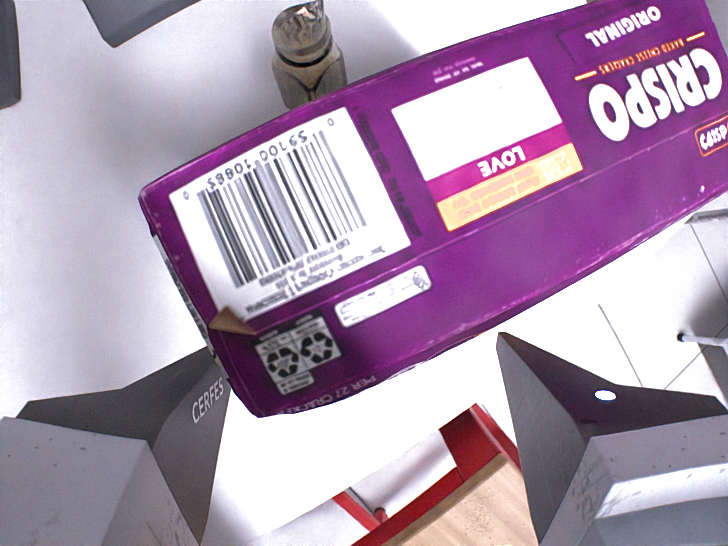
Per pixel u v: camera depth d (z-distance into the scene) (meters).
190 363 0.109
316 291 0.096
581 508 0.069
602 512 0.063
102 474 0.063
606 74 0.094
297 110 0.095
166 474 0.077
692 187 0.098
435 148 0.094
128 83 0.304
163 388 0.093
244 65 0.304
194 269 0.096
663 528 0.059
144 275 0.309
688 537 0.057
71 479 0.060
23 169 0.305
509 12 0.302
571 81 0.094
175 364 0.108
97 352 0.310
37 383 0.311
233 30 0.303
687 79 0.094
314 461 0.313
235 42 0.303
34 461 0.063
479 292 0.100
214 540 0.316
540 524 0.086
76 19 0.301
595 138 0.095
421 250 0.096
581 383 0.091
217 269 0.096
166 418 0.080
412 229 0.096
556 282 0.100
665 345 1.218
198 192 0.096
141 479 0.067
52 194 0.306
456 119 0.094
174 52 0.303
